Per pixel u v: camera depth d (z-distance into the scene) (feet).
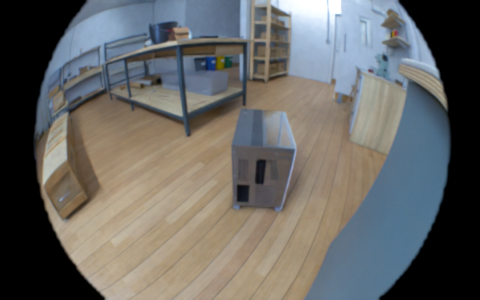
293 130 5.878
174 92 7.387
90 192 2.999
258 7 10.040
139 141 5.144
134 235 2.396
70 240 1.432
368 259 0.691
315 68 13.659
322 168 4.156
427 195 0.333
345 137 5.543
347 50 7.507
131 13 11.551
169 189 3.503
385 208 0.864
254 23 10.198
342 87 8.711
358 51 7.121
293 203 3.256
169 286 1.707
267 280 1.942
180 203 3.205
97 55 10.627
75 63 8.376
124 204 2.968
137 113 7.262
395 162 0.962
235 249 2.435
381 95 3.995
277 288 1.803
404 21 1.880
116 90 9.237
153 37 4.393
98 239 2.010
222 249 2.426
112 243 2.082
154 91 7.777
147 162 4.249
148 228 2.599
